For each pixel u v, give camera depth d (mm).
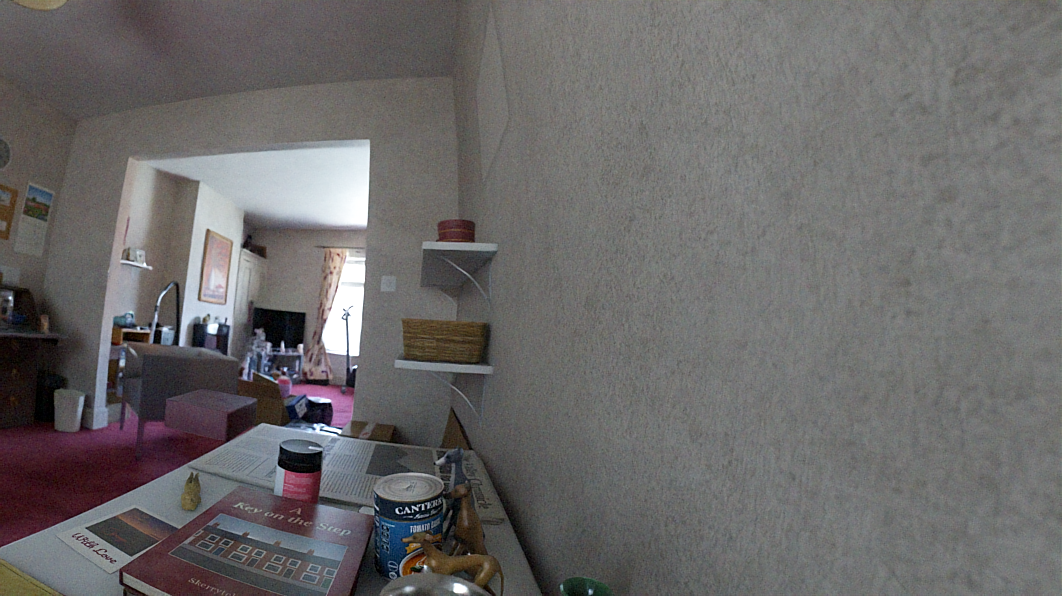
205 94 2966
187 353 3166
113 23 2149
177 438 2919
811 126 108
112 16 2084
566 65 469
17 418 2445
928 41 51
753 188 154
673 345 234
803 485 96
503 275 950
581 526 328
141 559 334
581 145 444
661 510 204
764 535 109
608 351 352
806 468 97
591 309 408
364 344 2239
